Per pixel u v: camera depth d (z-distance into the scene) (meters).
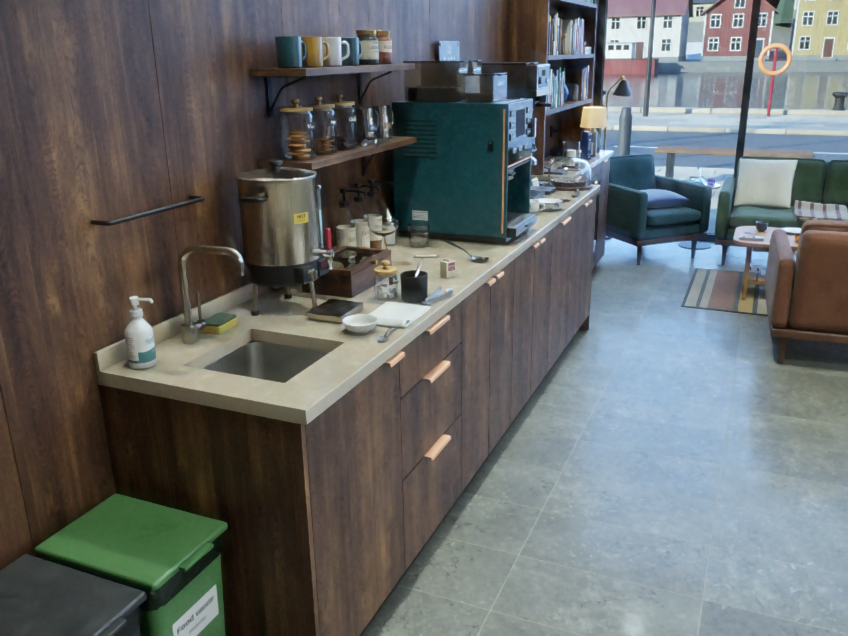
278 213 2.220
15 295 1.726
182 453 1.932
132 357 1.955
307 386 1.855
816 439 3.447
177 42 2.099
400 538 2.378
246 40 2.369
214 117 2.273
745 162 6.406
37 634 1.519
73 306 1.878
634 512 2.923
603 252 6.118
